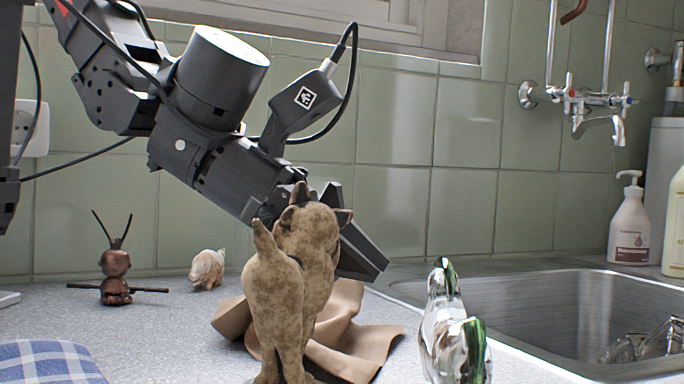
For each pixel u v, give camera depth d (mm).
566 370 612
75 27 561
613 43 1328
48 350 542
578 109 1208
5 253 816
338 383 556
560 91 1129
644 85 1388
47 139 787
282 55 976
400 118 1089
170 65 515
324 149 1024
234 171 501
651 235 1325
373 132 1066
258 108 964
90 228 863
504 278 1072
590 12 1288
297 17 1090
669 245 1140
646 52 1375
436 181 1139
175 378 545
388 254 1103
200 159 506
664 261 1151
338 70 1023
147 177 893
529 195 1252
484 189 1195
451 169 1153
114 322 688
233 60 486
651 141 1328
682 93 1330
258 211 440
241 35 940
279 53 972
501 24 1178
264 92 966
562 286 1140
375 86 1059
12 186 691
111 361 575
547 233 1286
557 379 599
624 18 1341
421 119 1110
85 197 856
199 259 840
